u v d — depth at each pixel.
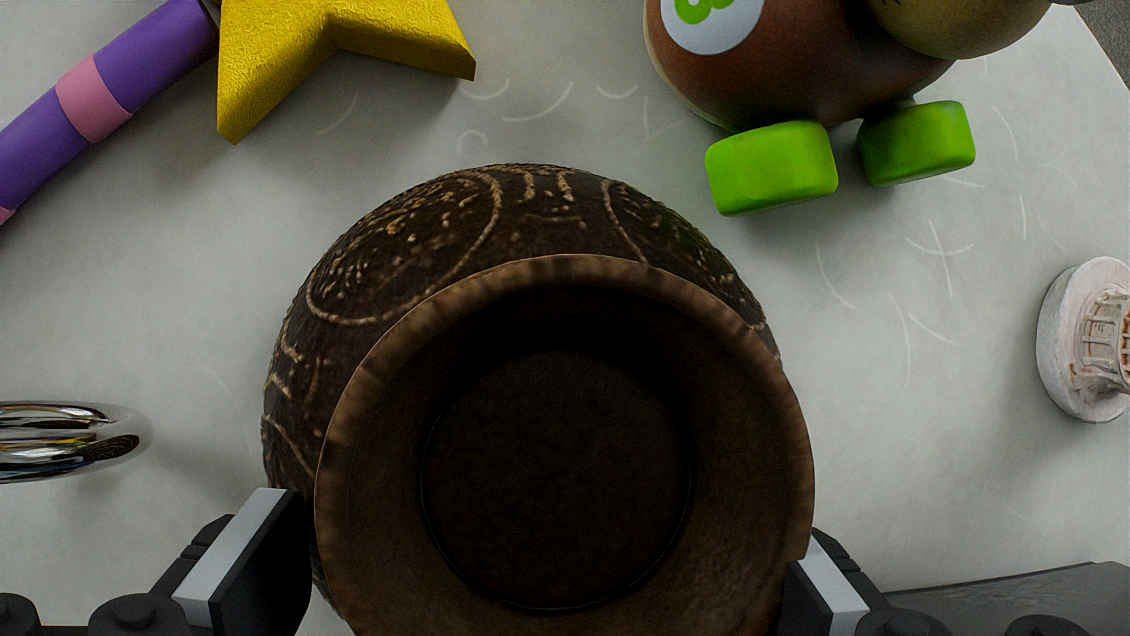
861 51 0.150
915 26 0.127
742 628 0.092
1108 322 0.180
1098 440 0.206
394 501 0.093
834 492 0.186
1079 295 0.190
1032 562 0.201
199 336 0.157
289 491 0.106
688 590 0.101
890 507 0.190
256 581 0.087
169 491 0.155
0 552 0.144
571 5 0.173
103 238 0.152
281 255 0.161
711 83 0.152
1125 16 0.842
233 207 0.158
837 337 0.186
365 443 0.087
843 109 0.159
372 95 0.165
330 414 0.109
